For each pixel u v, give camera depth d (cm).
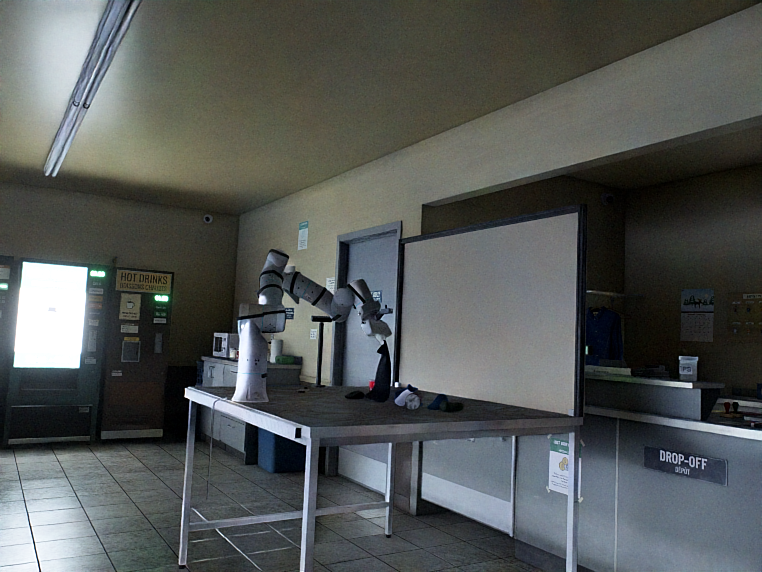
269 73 359.1
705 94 281.7
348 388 366.2
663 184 554.4
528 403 301.6
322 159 530.1
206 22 302.8
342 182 571.3
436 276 372.4
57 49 340.3
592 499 319.2
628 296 530.6
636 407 302.4
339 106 405.7
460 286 352.6
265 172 581.8
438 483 424.0
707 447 271.4
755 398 462.1
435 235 371.5
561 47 311.7
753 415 291.6
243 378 273.6
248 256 763.7
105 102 418.0
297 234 646.2
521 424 254.3
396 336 398.1
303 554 204.4
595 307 510.0
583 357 275.2
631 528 299.2
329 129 452.0
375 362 513.4
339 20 295.1
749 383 478.8
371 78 359.5
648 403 297.2
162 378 677.7
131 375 661.2
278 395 306.4
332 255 576.3
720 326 501.2
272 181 615.2
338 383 557.0
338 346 558.9
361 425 215.9
